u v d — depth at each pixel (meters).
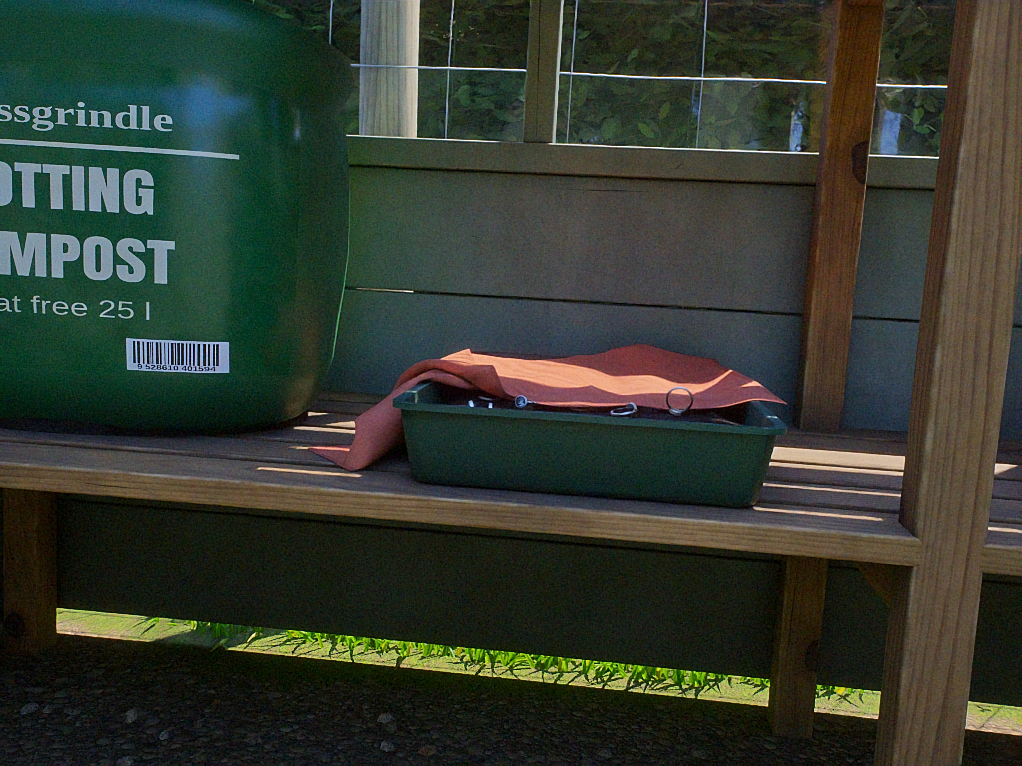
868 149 0.890
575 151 0.976
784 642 0.954
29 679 1.009
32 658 1.059
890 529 0.569
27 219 0.682
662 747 0.933
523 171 0.987
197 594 1.101
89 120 0.673
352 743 0.909
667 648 1.041
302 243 0.735
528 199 1.001
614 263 0.998
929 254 0.564
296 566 1.083
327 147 0.778
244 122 0.684
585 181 0.992
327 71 0.749
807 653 0.953
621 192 0.989
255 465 0.645
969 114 0.523
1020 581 0.987
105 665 1.050
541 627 1.056
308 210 0.738
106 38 0.665
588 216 0.996
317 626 1.088
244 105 0.683
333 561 1.076
